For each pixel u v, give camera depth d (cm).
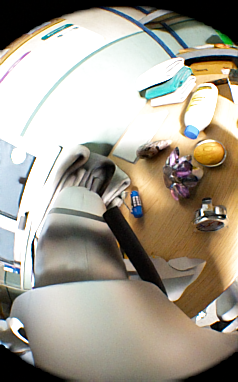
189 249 16.9
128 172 36.9
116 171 35.5
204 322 40.0
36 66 16.3
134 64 35.4
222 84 17.5
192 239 17.2
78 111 38.9
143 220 26.3
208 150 17.8
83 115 40.9
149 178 29.6
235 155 14.8
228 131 16.5
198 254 15.4
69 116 38.2
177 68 20.6
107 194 30.5
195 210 18.7
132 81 41.2
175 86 24.7
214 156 16.9
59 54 17.7
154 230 23.4
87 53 23.3
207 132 20.7
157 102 36.6
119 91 41.9
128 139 44.7
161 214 23.6
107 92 39.9
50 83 25.7
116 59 30.6
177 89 27.1
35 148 47.4
